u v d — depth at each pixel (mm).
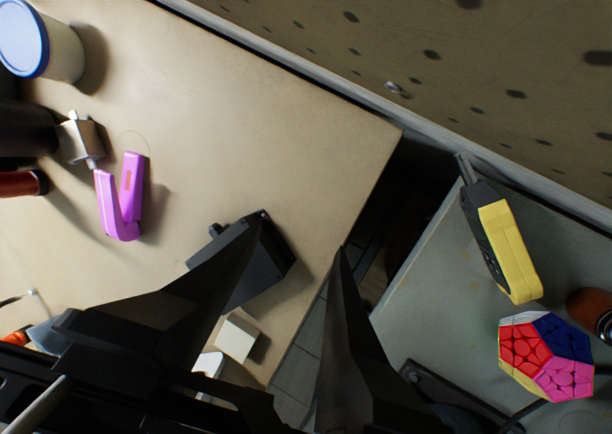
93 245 435
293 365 1447
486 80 68
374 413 69
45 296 498
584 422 353
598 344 326
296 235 344
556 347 270
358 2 63
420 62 77
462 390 379
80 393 75
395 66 90
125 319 68
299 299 366
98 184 335
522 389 362
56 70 331
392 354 397
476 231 303
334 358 107
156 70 334
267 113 314
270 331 392
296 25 99
